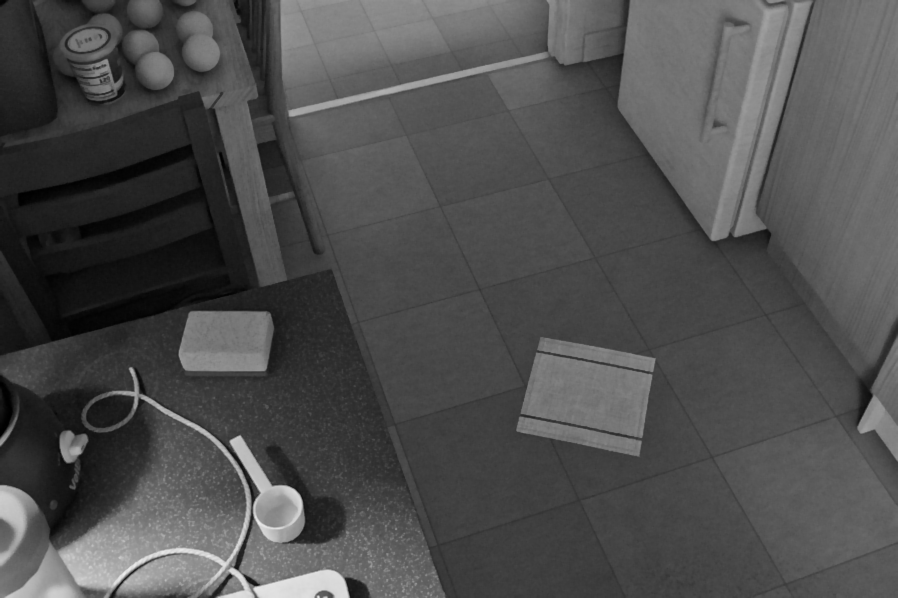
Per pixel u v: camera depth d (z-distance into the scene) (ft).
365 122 9.225
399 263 8.067
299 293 3.927
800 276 7.636
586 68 9.658
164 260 6.115
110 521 3.298
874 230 6.232
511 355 7.433
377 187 8.652
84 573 3.178
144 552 3.222
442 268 8.018
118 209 5.318
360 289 7.898
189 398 3.615
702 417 7.027
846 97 6.150
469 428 7.028
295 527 3.189
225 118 5.883
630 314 7.654
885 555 6.300
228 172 8.837
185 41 5.688
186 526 3.279
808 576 6.229
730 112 7.088
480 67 9.695
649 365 7.330
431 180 8.690
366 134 9.114
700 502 6.594
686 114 7.750
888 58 5.670
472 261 8.057
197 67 5.697
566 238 8.193
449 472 6.803
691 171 7.927
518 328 7.597
